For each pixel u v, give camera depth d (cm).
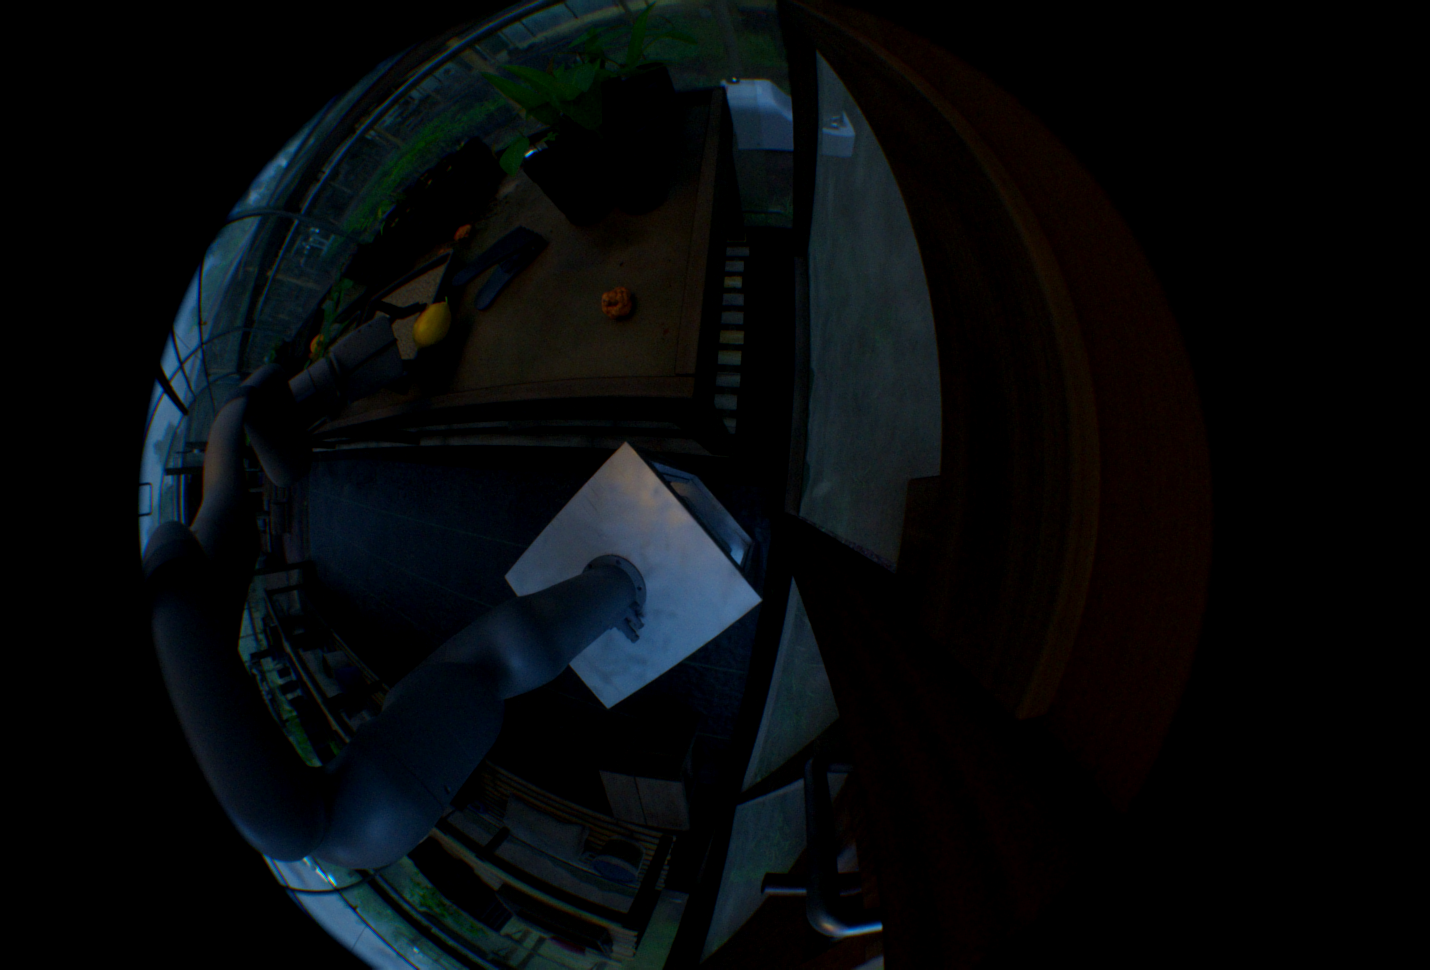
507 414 46.1
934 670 7.6
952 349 8.1
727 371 84.4
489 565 141.7
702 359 33.7
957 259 6.3
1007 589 5.3
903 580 19.1
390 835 8.5
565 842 96.9
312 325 67.4
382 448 165.3
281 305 299.4
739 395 110.8
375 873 47.7
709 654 118.5
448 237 44.6
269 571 167.7
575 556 59.3
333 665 143.9
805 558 38.8
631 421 89.6
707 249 30.6
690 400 32.8
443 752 15.7
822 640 23.1
